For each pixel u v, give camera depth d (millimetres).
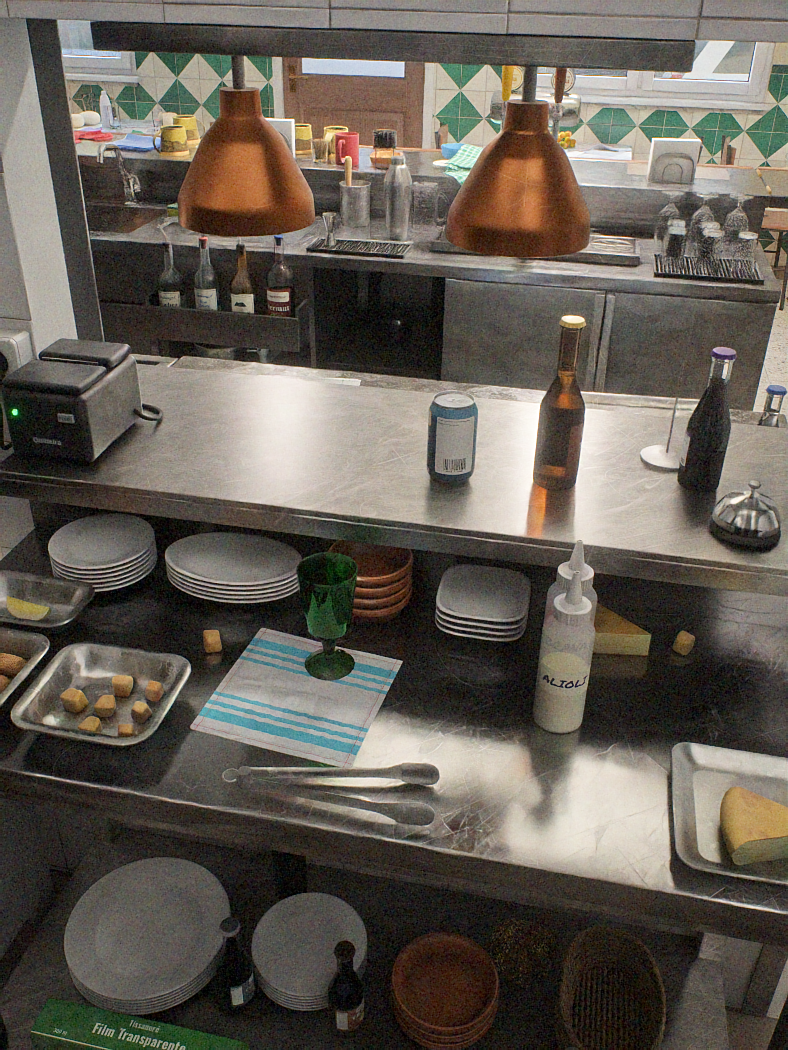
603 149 5343
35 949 1606
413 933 1643
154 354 3068
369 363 3043
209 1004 1527
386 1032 1491
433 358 3089
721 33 996
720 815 997
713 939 1581
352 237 3007
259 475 1292
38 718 1118
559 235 1094
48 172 1348
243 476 1288
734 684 1212
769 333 2651
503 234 1089
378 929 1648
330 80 5783
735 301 2633
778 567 1116
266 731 1125
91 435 1284
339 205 3292
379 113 5829
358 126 5886
